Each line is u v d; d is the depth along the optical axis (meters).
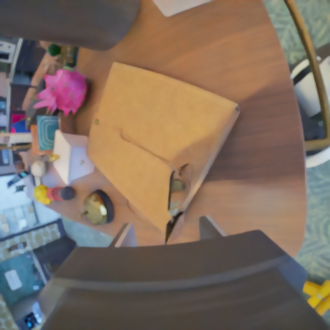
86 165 0.339
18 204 4.755
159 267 0.051
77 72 0.327
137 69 0.216
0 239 2.027
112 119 0.257
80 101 0.333
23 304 1.913
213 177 0.208
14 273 2.066
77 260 0.053
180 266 0.050
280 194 0.162
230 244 0.059
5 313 1.709
